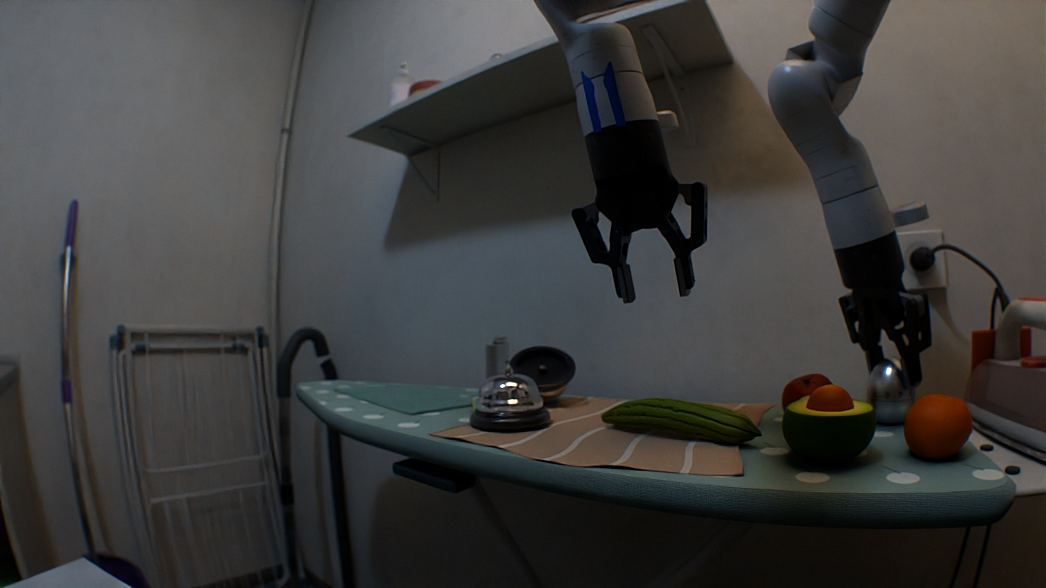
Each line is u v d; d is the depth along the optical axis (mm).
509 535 630
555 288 869
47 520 791
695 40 618
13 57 716
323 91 1470
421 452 486
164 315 1226
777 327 629
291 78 1585
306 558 1450
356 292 1250
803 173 609
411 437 498
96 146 1016
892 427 375
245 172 1479
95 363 1018
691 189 392
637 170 396
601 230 816
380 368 1172
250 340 1483
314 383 921
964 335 451
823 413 303
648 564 721
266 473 1392
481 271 978
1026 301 289
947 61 449
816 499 258
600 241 470
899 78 504
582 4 398
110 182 1067
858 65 348
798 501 265
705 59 670
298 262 1475
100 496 962
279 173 1558
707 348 694
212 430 1328
